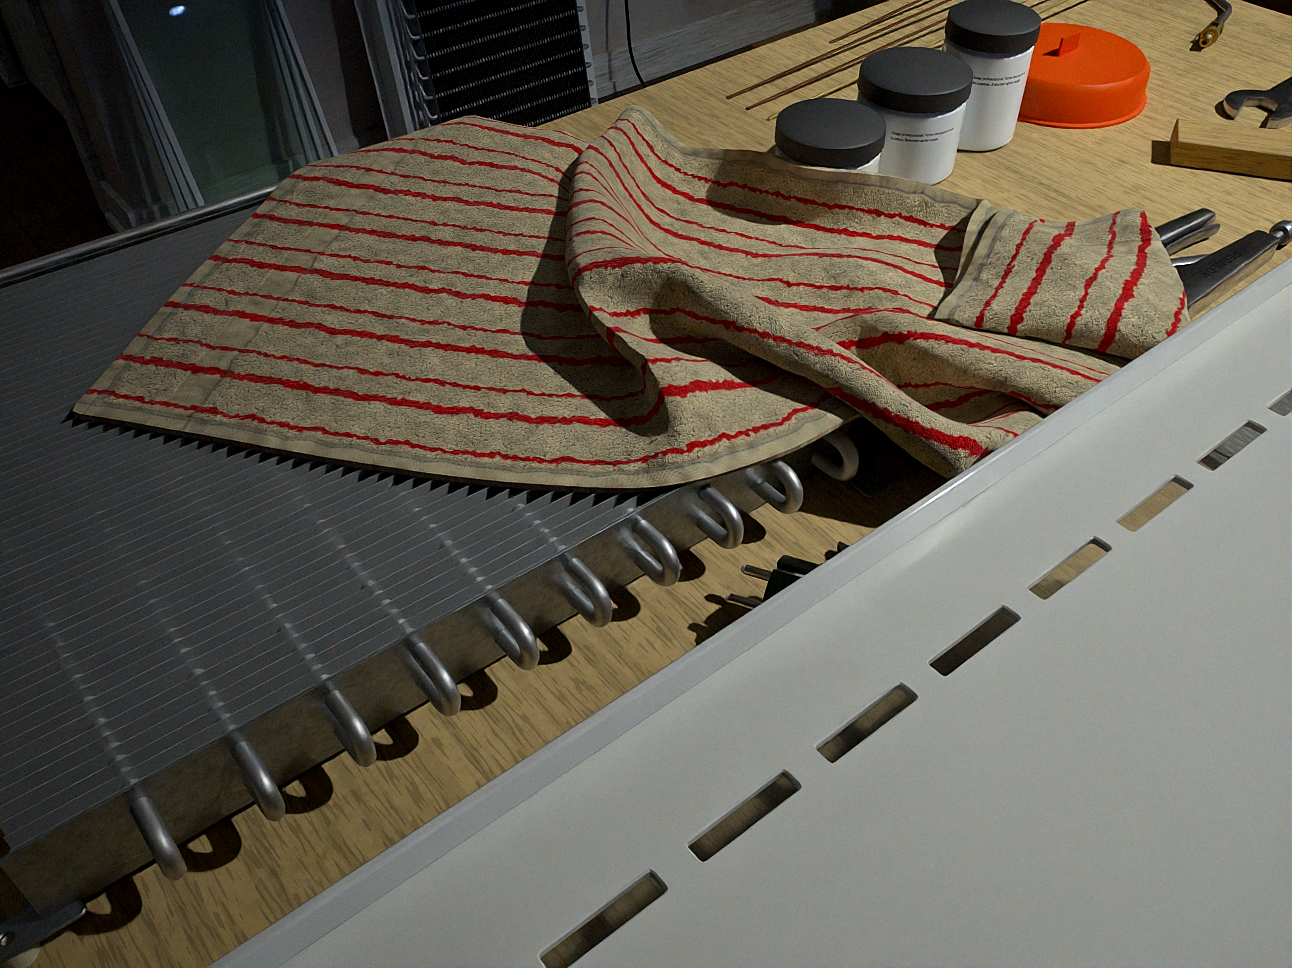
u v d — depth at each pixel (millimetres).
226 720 417
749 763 263
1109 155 819
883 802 255
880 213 732
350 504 506
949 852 246
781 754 265
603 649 499
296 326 590
